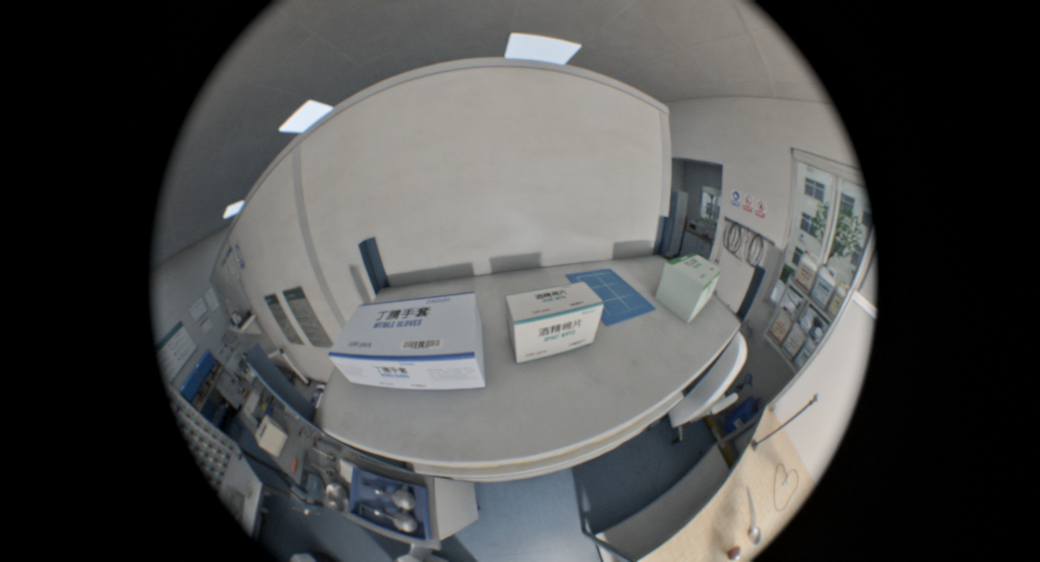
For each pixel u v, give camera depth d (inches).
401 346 7.12
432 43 18.64
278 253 10.85
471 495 23.82
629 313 11.65
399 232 14.99
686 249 146.43
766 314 17.71
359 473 10.77
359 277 16.04
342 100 25.03
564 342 9.26
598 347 9.67
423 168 12.83
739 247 30.46
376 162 11.37
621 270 17.40
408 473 14.60
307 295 15.08
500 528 17.00
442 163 12.98
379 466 13.86
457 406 7.12
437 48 21.82
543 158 14.06
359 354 6.37
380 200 13.17
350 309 17.55
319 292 15.46
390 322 8.52
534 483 31.06
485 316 12.83
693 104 25.37
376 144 10.51
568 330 8.86
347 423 4.84
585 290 9.57
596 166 14.82
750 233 24.28
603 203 16.75
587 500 22.71
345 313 17.66
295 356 19.79
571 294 9.35
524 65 8.88
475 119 11.53
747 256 26.76
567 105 11.56
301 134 5.73
